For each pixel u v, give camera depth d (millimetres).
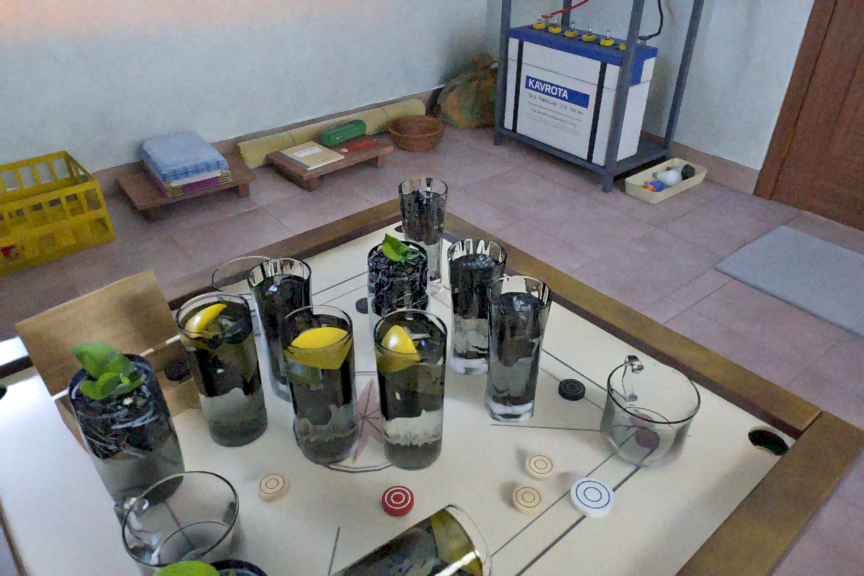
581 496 594
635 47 1983
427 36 2779
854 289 1748
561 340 797
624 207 2161
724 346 1553
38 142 2020
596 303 836
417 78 2844
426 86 2896
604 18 2458
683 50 2198
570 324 824
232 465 633
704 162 2335
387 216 1033
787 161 2113
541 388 726
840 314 1645
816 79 1960
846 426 657
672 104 2301
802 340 1573
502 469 630
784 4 1953
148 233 2001
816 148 2029
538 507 584
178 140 2143
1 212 1724
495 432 670
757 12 2022
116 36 2027
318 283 900
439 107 2824
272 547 558
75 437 660
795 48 1972
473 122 2755
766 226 2055
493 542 563
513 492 598
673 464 636
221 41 2238
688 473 627
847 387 1435
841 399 1403
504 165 2448
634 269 1839
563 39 2213
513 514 587
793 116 2046
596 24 2495
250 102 2403
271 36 2343
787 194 2151
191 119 2292
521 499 591
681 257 1895
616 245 1951
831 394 1416
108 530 572
